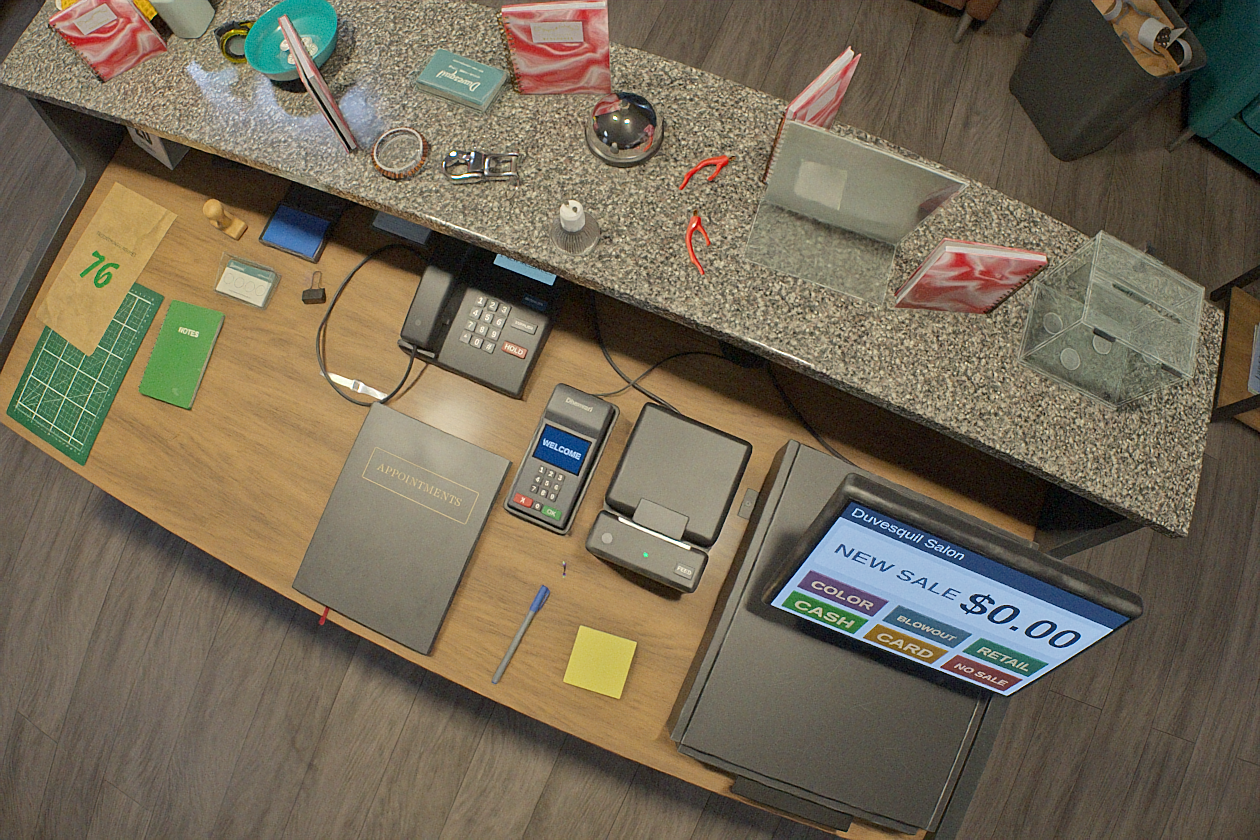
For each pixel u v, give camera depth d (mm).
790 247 756
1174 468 706
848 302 744
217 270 1072
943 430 734
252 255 1076
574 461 967
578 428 967
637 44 2008
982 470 1000
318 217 1071
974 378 727
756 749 839
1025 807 1596
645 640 963
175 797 1618
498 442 1015
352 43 817
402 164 781
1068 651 655
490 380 1006
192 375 1028
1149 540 1719
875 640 755
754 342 737
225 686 1676
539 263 765
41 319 1062
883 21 2027
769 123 785
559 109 791
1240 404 1573
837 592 715
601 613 970
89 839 1586
